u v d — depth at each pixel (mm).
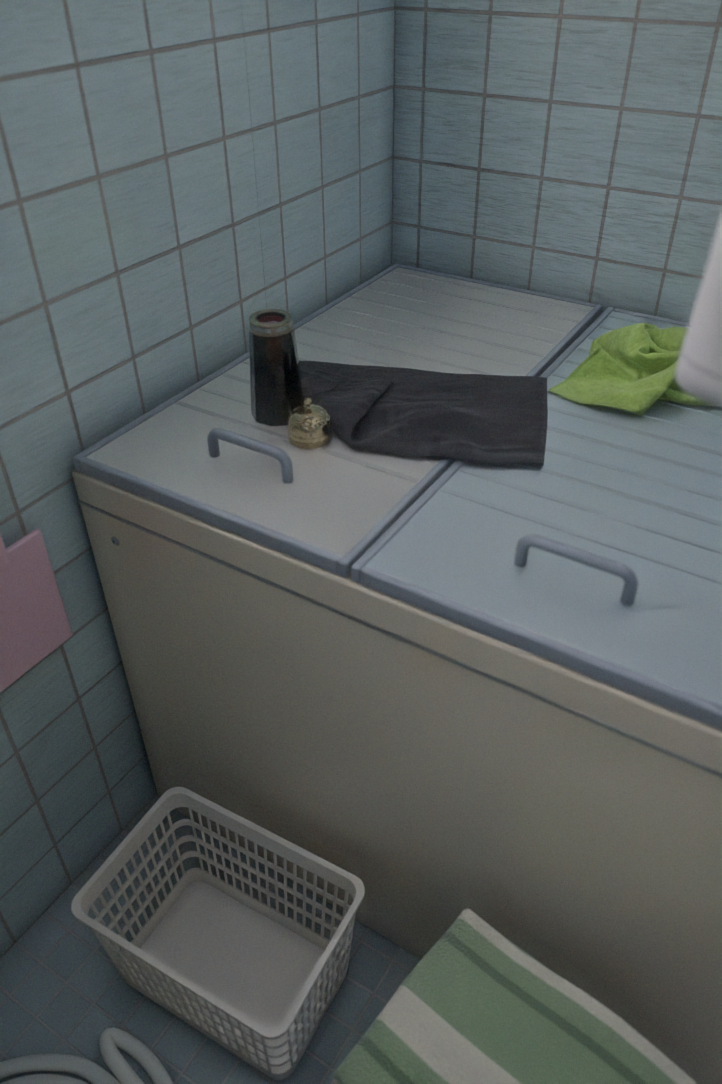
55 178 798
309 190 1146
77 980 1081
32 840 1083
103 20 788
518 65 1134
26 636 922
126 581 983
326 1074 991
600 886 800
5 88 727
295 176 1110
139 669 1089
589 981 901
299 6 1012
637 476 870
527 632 682
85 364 904
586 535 789
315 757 963
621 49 1058
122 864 1029
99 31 788
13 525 889
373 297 1273
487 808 832
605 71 1081
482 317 1208
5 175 753
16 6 712
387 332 1166
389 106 1249
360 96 1178
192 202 963
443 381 1043
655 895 763
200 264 1008
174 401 1008
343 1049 1013
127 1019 1042
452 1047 753
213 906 1155
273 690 934
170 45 864
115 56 812
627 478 868
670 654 665
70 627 980
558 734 717
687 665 655
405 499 836
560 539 786
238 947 1109
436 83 1206
